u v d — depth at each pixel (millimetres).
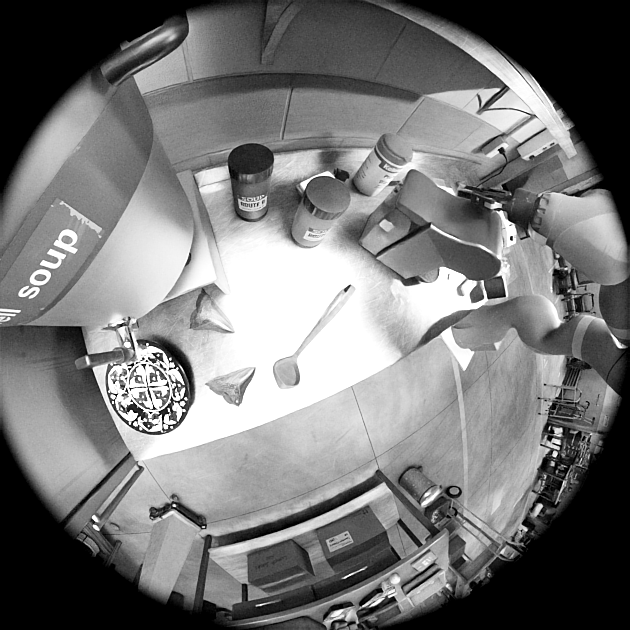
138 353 213
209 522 1132
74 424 298
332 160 572
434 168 711
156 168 134
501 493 2067
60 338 346
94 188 76
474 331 718
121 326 200
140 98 84
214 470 1208
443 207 371
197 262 308
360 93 328
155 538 743
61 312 106
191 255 306
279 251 524
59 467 199
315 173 566
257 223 516
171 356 413
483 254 334
